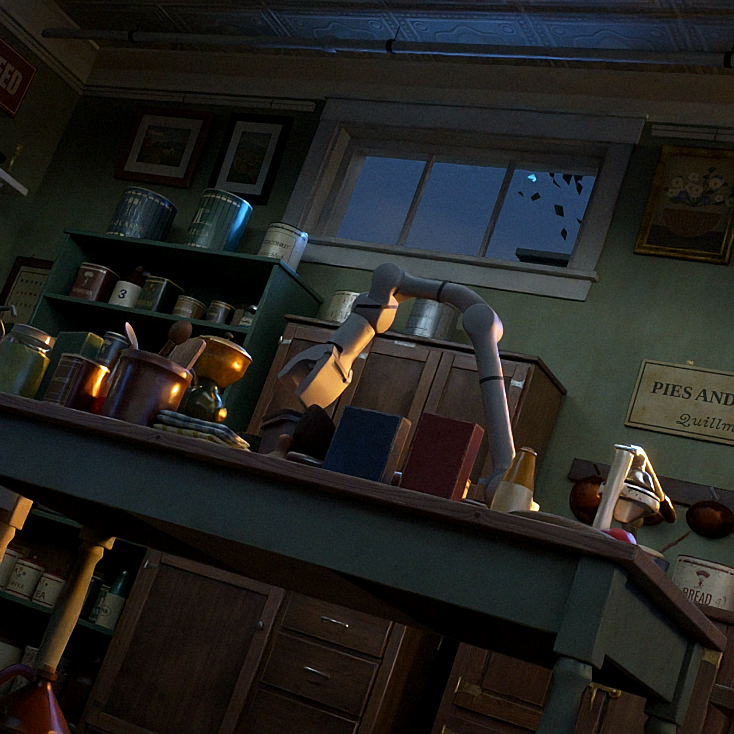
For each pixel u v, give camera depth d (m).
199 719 4.273
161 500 2.393
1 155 6.036
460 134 5.567
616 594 1.964
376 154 6.022
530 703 3.943
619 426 4.736
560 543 1.977
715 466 4.525
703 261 4.834
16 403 2.576
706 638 2.330
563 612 1.984
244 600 4.374
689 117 5.090
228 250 5.571
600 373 4.851
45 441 2.571
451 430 2.167
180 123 6.257
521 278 5.139
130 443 2.478
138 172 6.283
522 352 5.027
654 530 4.530
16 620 5.270
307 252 5.655
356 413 2.263
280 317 5.277
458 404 4.664
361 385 4.873
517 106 5.449
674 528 4.503
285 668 4.204
